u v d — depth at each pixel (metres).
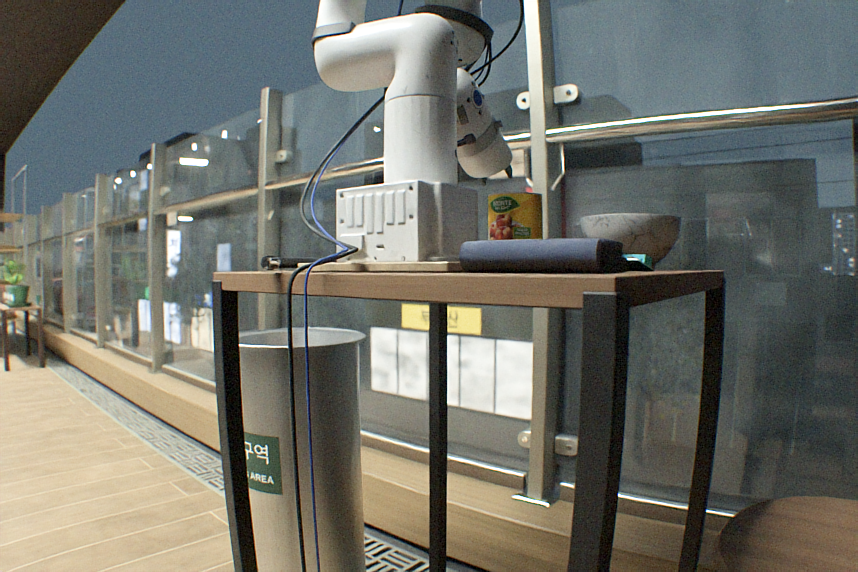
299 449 0.827
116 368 2.740
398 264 0.492
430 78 0.549
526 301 0.365
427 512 1.265
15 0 3.286
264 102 1.888
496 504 1.193
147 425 2.276
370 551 1.312
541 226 0.726
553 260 0.403
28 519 1.266
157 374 2.591
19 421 2.133
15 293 3.296
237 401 0.645
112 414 2.394
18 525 1.230
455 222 0.533
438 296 0.414
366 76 0.589
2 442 1.845
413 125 0.550
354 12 0.623
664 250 0.614
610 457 0.324
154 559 1.153
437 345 0.949
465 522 1.190
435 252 0.516
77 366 3.389
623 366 0.332
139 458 1.847
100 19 3.727
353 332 1.008
